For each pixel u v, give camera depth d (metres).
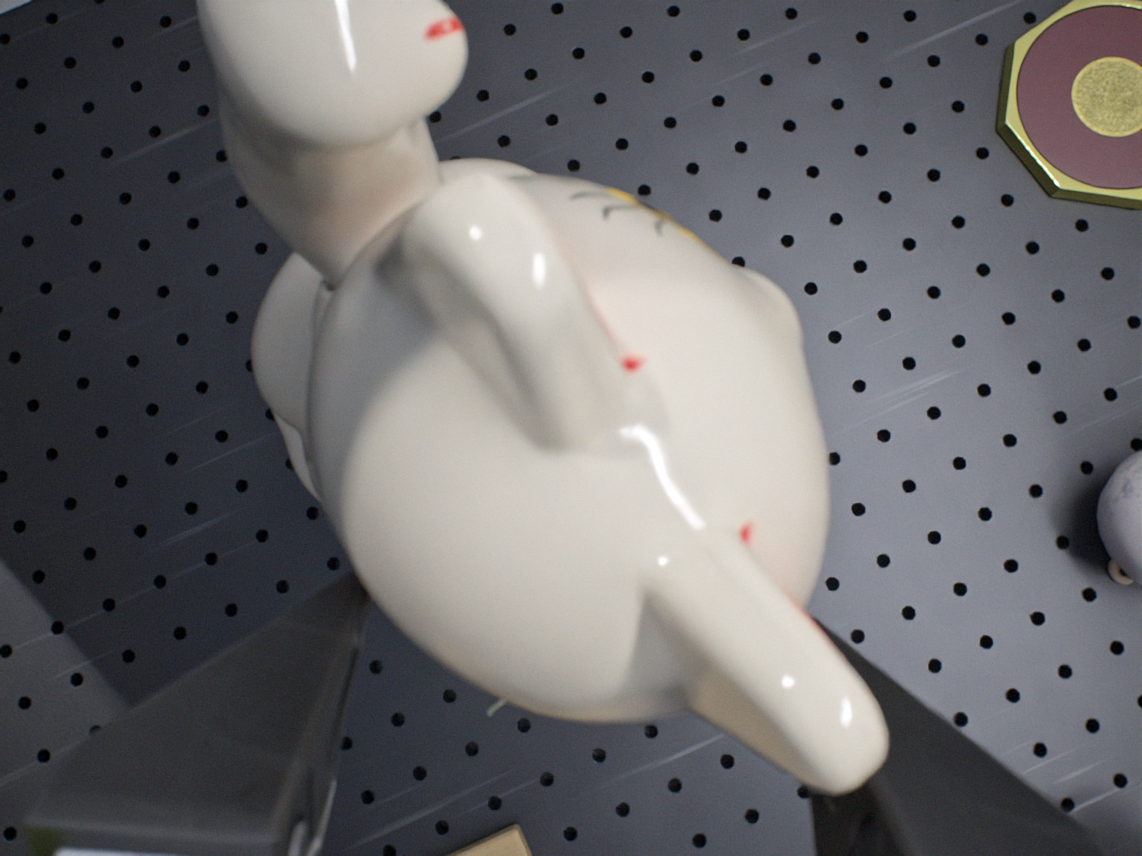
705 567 0.117
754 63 0.472
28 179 0.476
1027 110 0.457
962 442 0.447
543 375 0.104
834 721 0.106
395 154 0.164
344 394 0.133
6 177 0.476
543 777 0.447
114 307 0.467
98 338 0.465
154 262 0.469
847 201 0.463
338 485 0.137
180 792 0.108
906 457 0.447
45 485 0.458
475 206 0.096
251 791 0.110
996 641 0.436
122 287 0.468
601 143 0.470
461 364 0.120
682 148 0.468
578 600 0.121
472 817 0.434
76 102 0.480
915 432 0.449
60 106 0.480
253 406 0.459
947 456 0.447
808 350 0.455
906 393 0.451
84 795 0.106
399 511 0.126
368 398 0.128
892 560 0.442
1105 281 0.454
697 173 0.466
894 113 0.467
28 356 0.465
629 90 0.472
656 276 0.127
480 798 0.435
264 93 0.119
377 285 0.133
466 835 0.433
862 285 0.458
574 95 0.473
